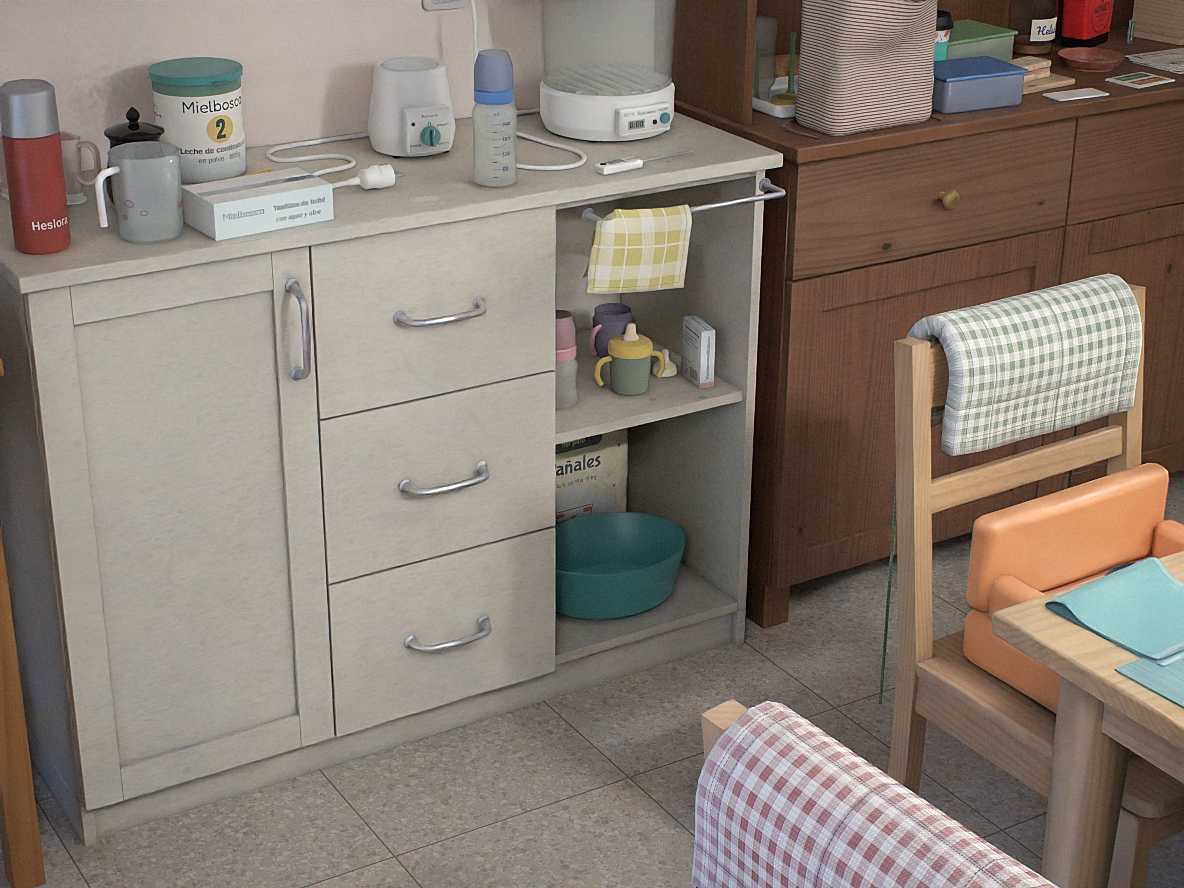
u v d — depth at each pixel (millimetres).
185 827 2890
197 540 2749
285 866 2805
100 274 2515
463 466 2935
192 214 2652
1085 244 3492
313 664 2917
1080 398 2457
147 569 2723
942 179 3256
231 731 2891
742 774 1490
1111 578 1983
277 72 3022
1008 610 1955
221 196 2620
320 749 3019
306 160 2969
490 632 3028
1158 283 3644
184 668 2811
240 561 2798
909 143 3170
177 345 2628
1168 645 1881
